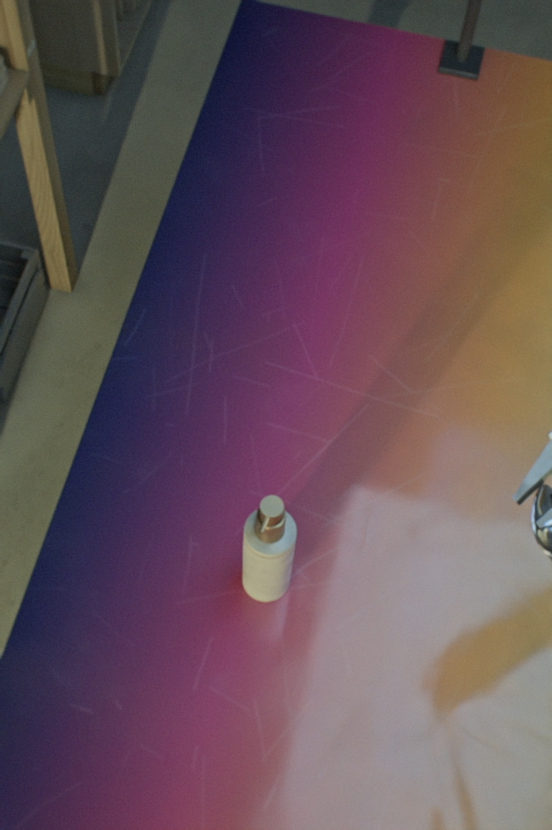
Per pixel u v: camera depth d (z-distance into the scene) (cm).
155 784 131.7
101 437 151.0
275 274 163.1
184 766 132.7
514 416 154.2
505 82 180.4
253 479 149.0
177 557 143.9
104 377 155.0
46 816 129.8
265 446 151.1
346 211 168.4
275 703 136.2
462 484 149.5
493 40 293.7
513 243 166.7
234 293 161.5
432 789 132.3
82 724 134.4
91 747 133.3
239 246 165.1
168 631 139.7
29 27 195.5
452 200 169.9
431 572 144.0
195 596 141.7
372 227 167.3
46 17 261.9
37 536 230.5
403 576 143.7
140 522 145.9
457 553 145.3
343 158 172.7
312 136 174.4
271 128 174.9
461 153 173.8
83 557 143.6
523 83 180.4
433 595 142.7
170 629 139.8
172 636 139.4
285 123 175.4
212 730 134.6
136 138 276.2
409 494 148.7
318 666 138.3
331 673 138.0
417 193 170.2
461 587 143.3
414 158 173.1
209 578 142.8
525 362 157.9
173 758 133.0
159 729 134.4
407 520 147.0
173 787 131.6
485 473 150.3
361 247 165.6
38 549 229.3
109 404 153.2
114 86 283.3
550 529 115.0
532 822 131.1
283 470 149.6
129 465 149.3
